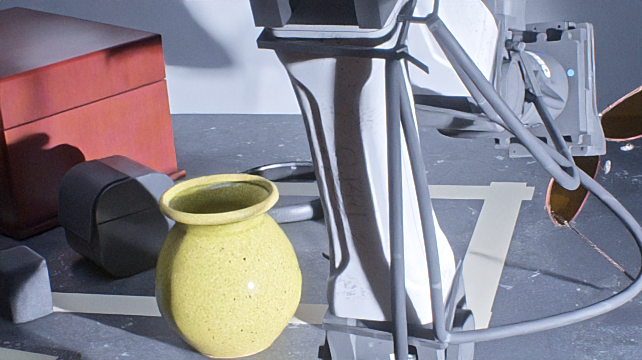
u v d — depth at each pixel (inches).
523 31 40.61
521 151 40.79
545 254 47.61
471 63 26.50
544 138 40.34
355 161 27.70
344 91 26.66
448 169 56.41
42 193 52.90
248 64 64.83
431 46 31.41
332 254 29.68
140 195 47.93
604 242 48.20
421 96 34.06
